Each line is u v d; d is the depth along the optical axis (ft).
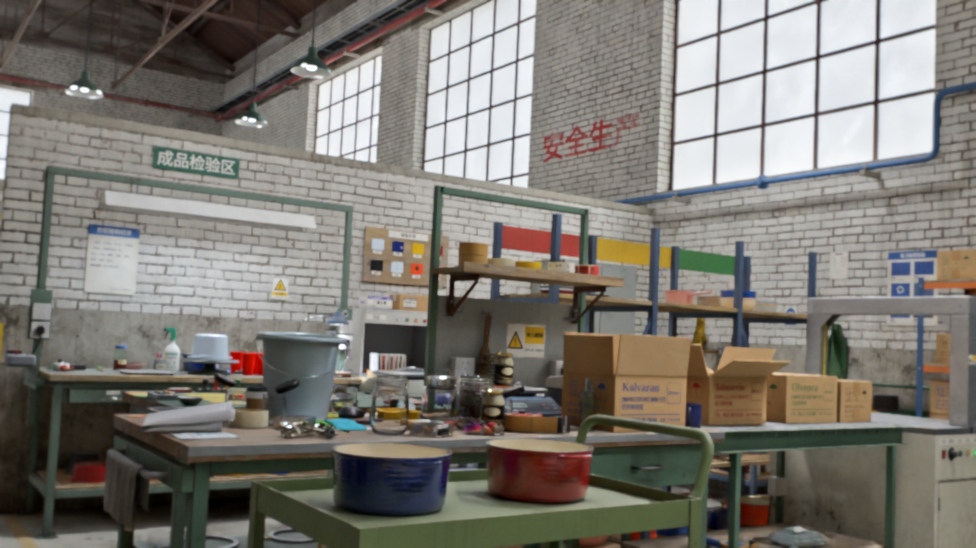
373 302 20.789
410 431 8.992
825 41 23.341
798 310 22.732
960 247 19.465
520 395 10.871
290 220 18.967
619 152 28.693
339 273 21.332
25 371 16.830
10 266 17.432
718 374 11.470
